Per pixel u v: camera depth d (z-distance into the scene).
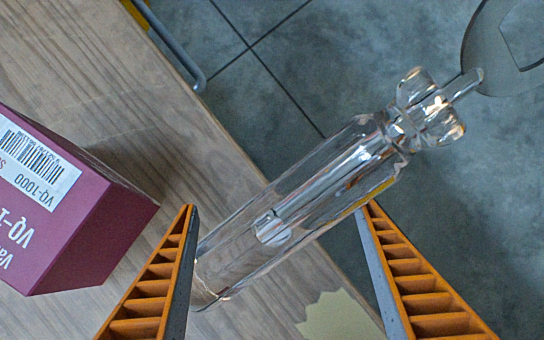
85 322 0.334
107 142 0.340
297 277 0.341
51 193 0.237
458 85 0.142
